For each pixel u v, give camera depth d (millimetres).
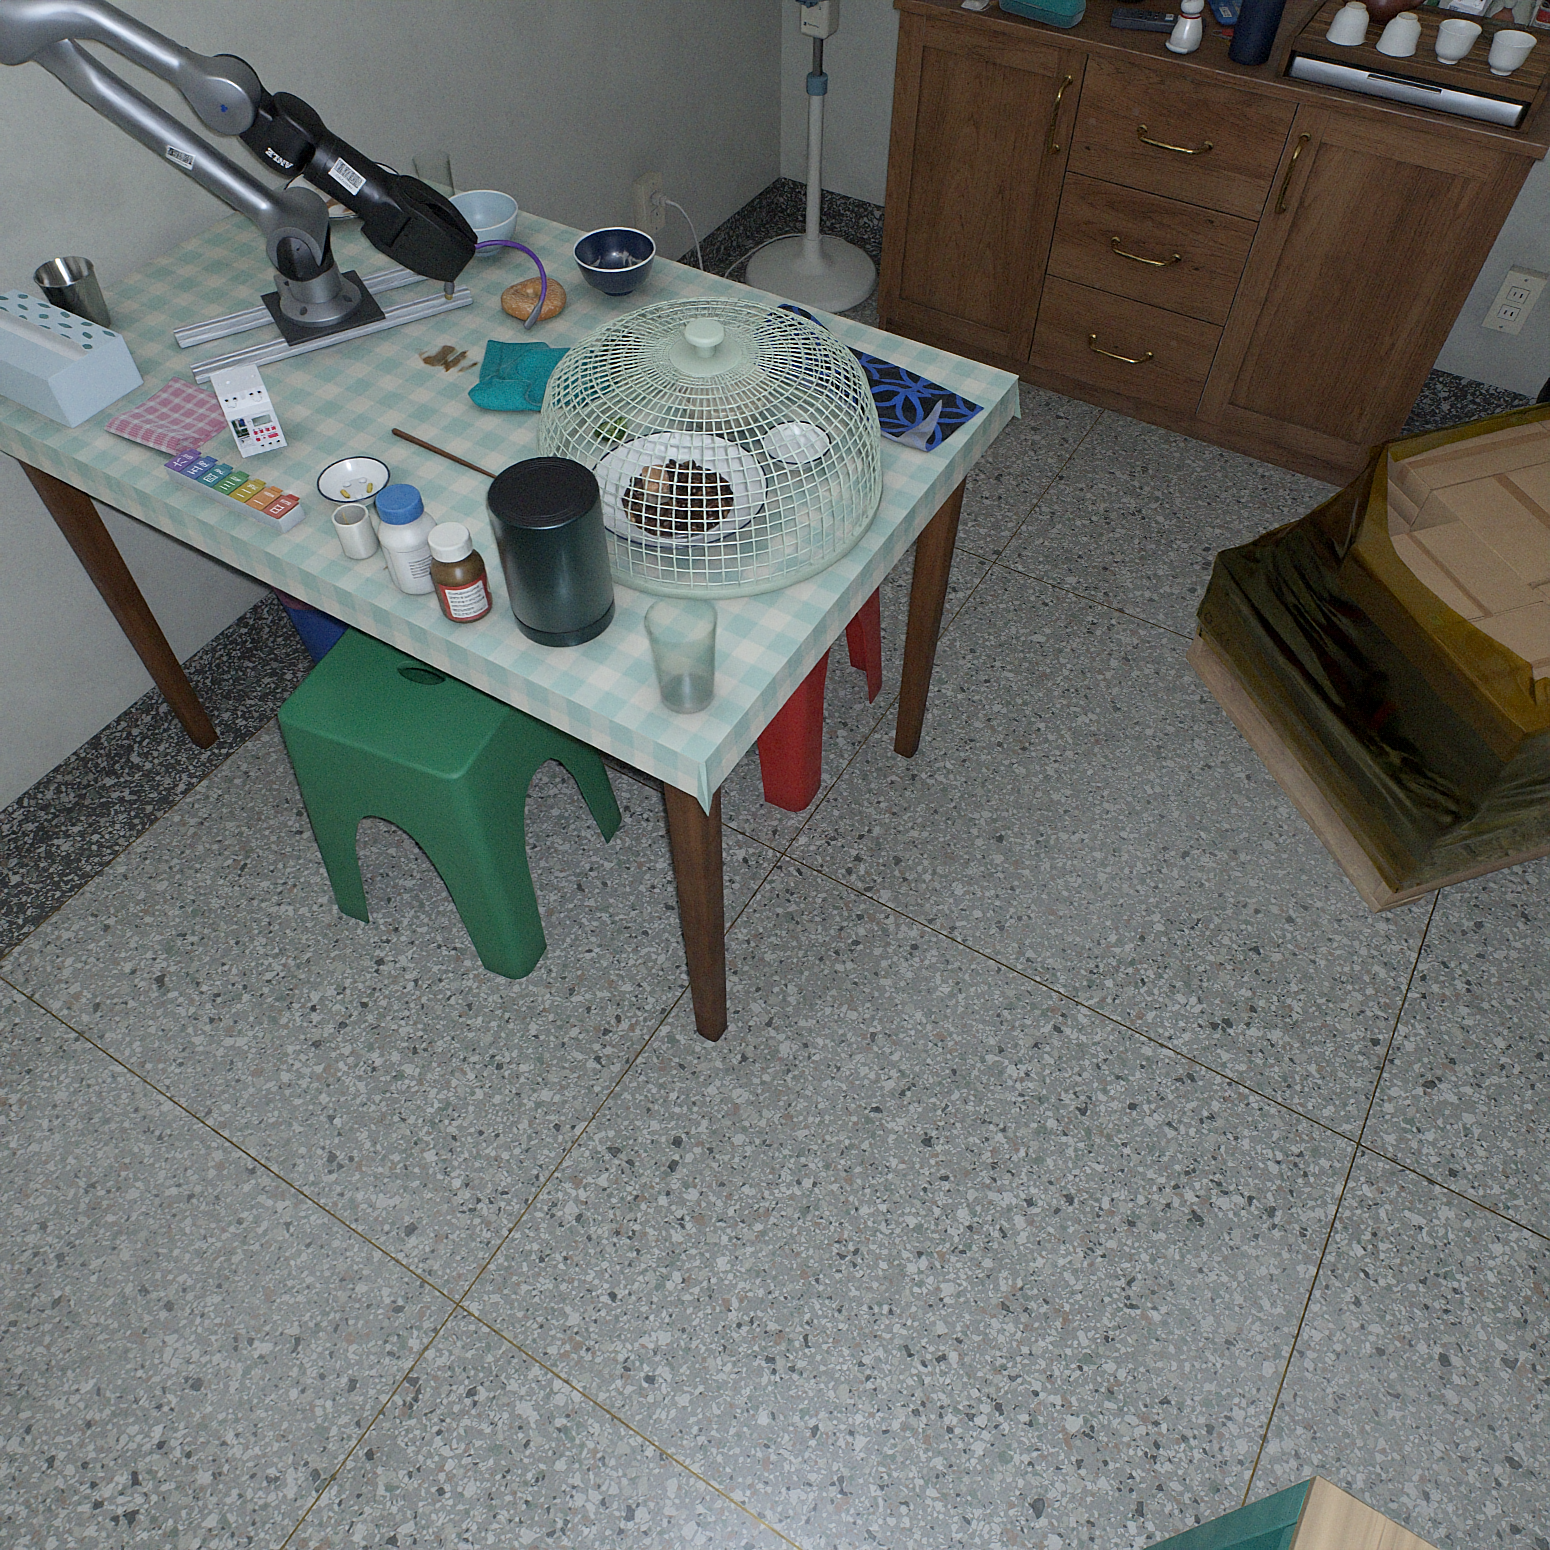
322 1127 1742
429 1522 1444
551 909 1964
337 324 1613
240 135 1441
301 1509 1453
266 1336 1571
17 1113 1757
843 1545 1428
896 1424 1506
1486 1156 1709
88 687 2011
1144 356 2580
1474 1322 1576
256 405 1439
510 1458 1485
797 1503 1454
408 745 1580
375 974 1893
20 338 1519
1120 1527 1438
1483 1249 1632
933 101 2468
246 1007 1859
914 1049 1812
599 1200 1677
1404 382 2348
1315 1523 877
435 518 1413
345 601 1358
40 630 1889
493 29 2172
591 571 1224
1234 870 2005
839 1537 1433
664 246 2913
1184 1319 1579
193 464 1441
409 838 2050
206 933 1939
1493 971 1888
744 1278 1613
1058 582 2426
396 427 1519
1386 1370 1541
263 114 1426
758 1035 1827
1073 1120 1744
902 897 1975
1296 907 1961
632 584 1333
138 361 1608
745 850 2033
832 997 1865
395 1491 1464
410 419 1529
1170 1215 1661
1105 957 1906
